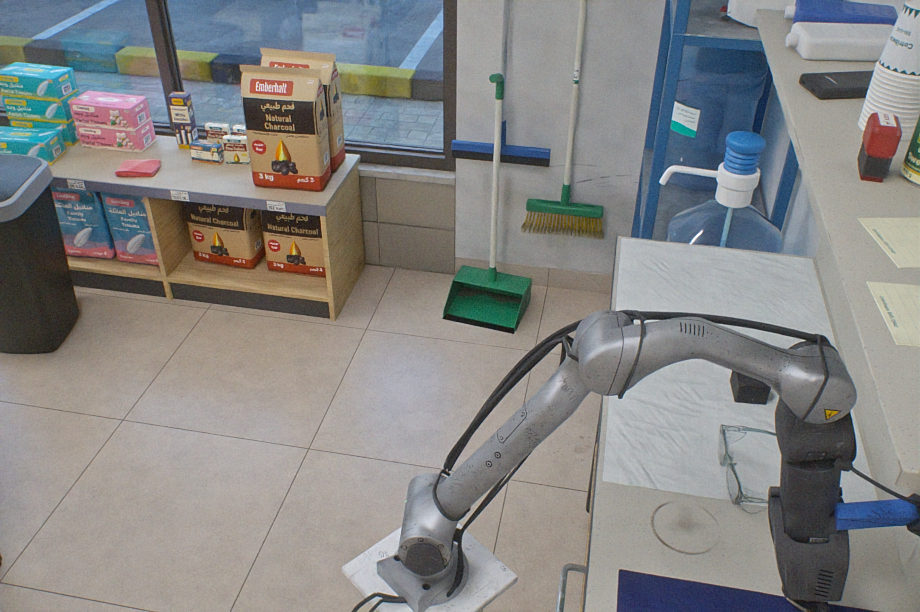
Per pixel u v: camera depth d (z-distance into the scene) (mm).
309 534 2226
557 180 2939
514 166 2940
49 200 2725
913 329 723
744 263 1740
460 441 1057
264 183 2791
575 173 2910
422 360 2826
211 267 3097
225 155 2930
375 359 2827
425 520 1027
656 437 1319
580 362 870
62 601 2051
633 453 1291
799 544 996
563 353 959
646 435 1322
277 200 2735
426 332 2953
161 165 2932
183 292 3077
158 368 2777
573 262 3117
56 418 2577
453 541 1091
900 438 615
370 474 2402
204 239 3051
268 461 2440
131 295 3118
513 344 2902
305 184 2768
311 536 2220
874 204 909
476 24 2682
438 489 1036
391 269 3282
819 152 1016
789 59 1288
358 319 3011
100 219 3029
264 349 2865
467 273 3084
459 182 3019
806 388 861
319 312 3004
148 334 2926
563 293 3160
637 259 1748
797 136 1055
